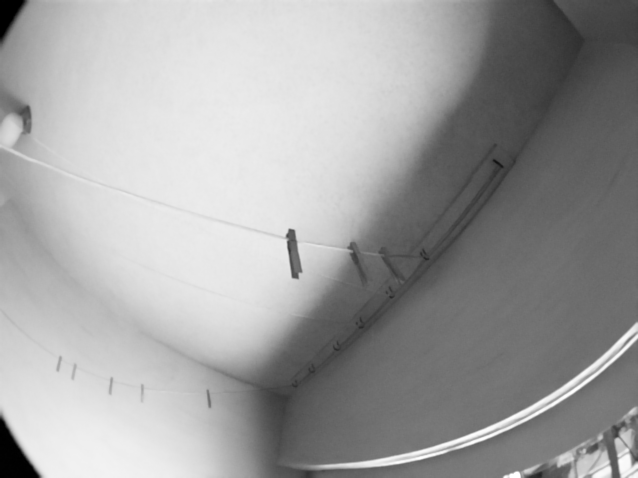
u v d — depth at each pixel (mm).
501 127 398
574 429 160
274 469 720
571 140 293
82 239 578
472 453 282
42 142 347
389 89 378
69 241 591
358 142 430
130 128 392
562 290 242
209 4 276
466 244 478
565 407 197
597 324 173
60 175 431
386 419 421
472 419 263
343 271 590
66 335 529
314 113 403
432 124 407
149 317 783
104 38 251
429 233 514
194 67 343
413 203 492
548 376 202
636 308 128
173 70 339
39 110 277
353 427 496
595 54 232
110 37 256
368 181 469
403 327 546
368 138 426
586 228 235
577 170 272
